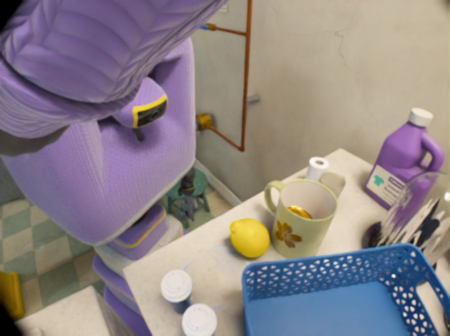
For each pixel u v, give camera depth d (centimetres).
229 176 165.7
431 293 37.6
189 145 67.8
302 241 39.3
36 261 132.6
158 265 41.9
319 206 44.6
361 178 62.9
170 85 54.3
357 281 38.2
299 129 98.5
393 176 49.8
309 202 45.9
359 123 76.4
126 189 50.4
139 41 7.2
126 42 7.0
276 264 31.1
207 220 165.5
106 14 5.9
